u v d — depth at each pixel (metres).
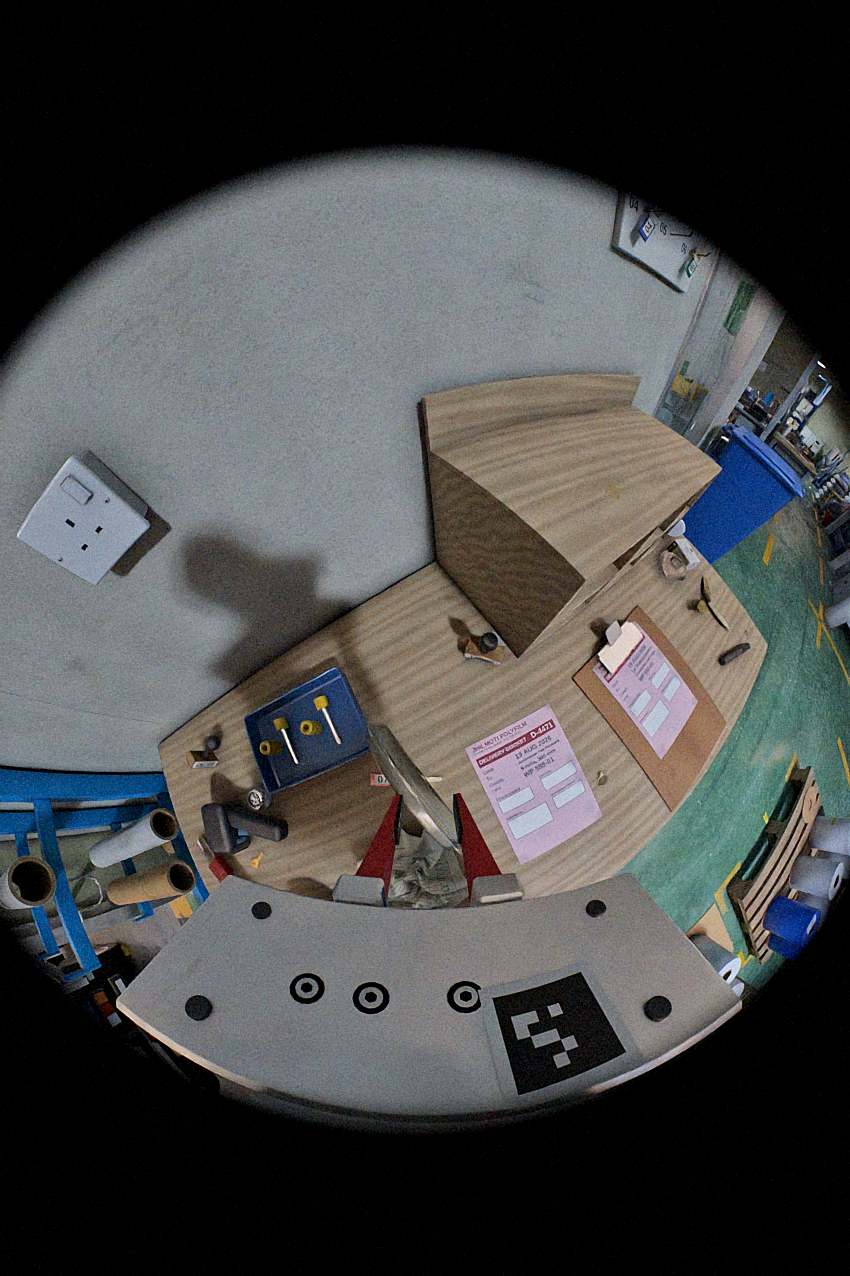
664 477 0.216
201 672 0.359
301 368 0.136
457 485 0.260
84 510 0.089
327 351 0.132
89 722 0.242
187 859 0.415
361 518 0.317
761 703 0.808
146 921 0.693
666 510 0.196
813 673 0.700
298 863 0.312
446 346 0.164
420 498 0.340
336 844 0.322
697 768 0.273
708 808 0.714
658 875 0.657
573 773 0.320
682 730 0.303
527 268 0.091
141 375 0.069
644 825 0.265
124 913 0.375
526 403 0.244
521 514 0.207
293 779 0.362
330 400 0.173
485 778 0.338
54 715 0.178
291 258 0.053
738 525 0.751
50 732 0.181
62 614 0.134
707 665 0.333
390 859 0.092
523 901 0.051
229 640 0.349
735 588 1.099
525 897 0.259
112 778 0.356
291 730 0.392
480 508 0.251
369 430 0.219
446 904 0.264
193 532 0.198
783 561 1.077
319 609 0.423
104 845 0.335
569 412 0.281
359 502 0.294
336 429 0.201
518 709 0.368
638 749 0.311
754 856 0.473
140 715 0.324
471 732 0.365
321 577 0.366
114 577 0.164
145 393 0.081
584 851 0.272
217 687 0.417
